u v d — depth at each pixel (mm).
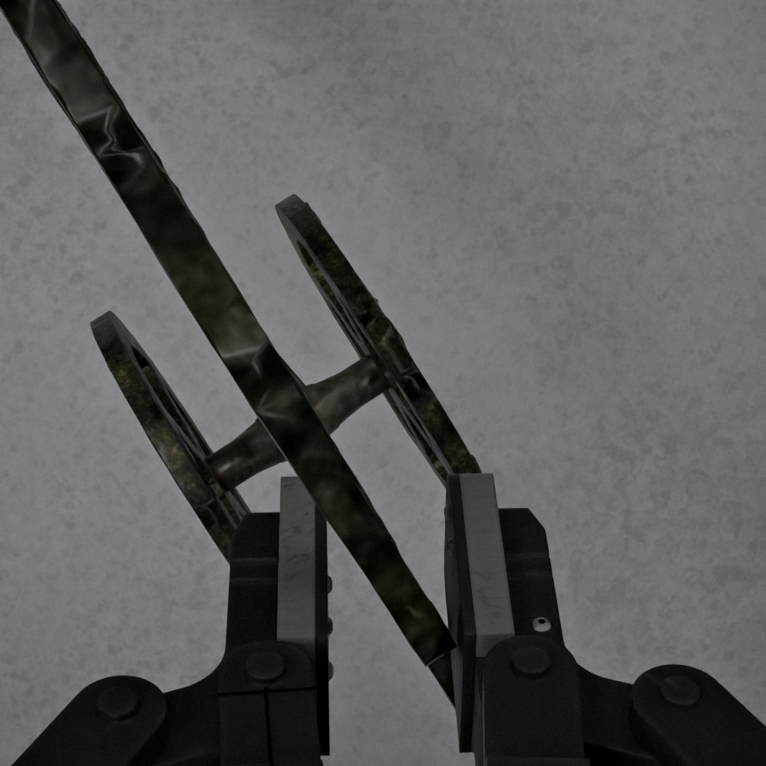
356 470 580
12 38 566
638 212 579
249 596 246
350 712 584
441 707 586
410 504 581
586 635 586
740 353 583
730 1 576
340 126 573
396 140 574
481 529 252
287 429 224
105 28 567
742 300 582
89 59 242
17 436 574
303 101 572
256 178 572
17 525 576
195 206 572
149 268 573
